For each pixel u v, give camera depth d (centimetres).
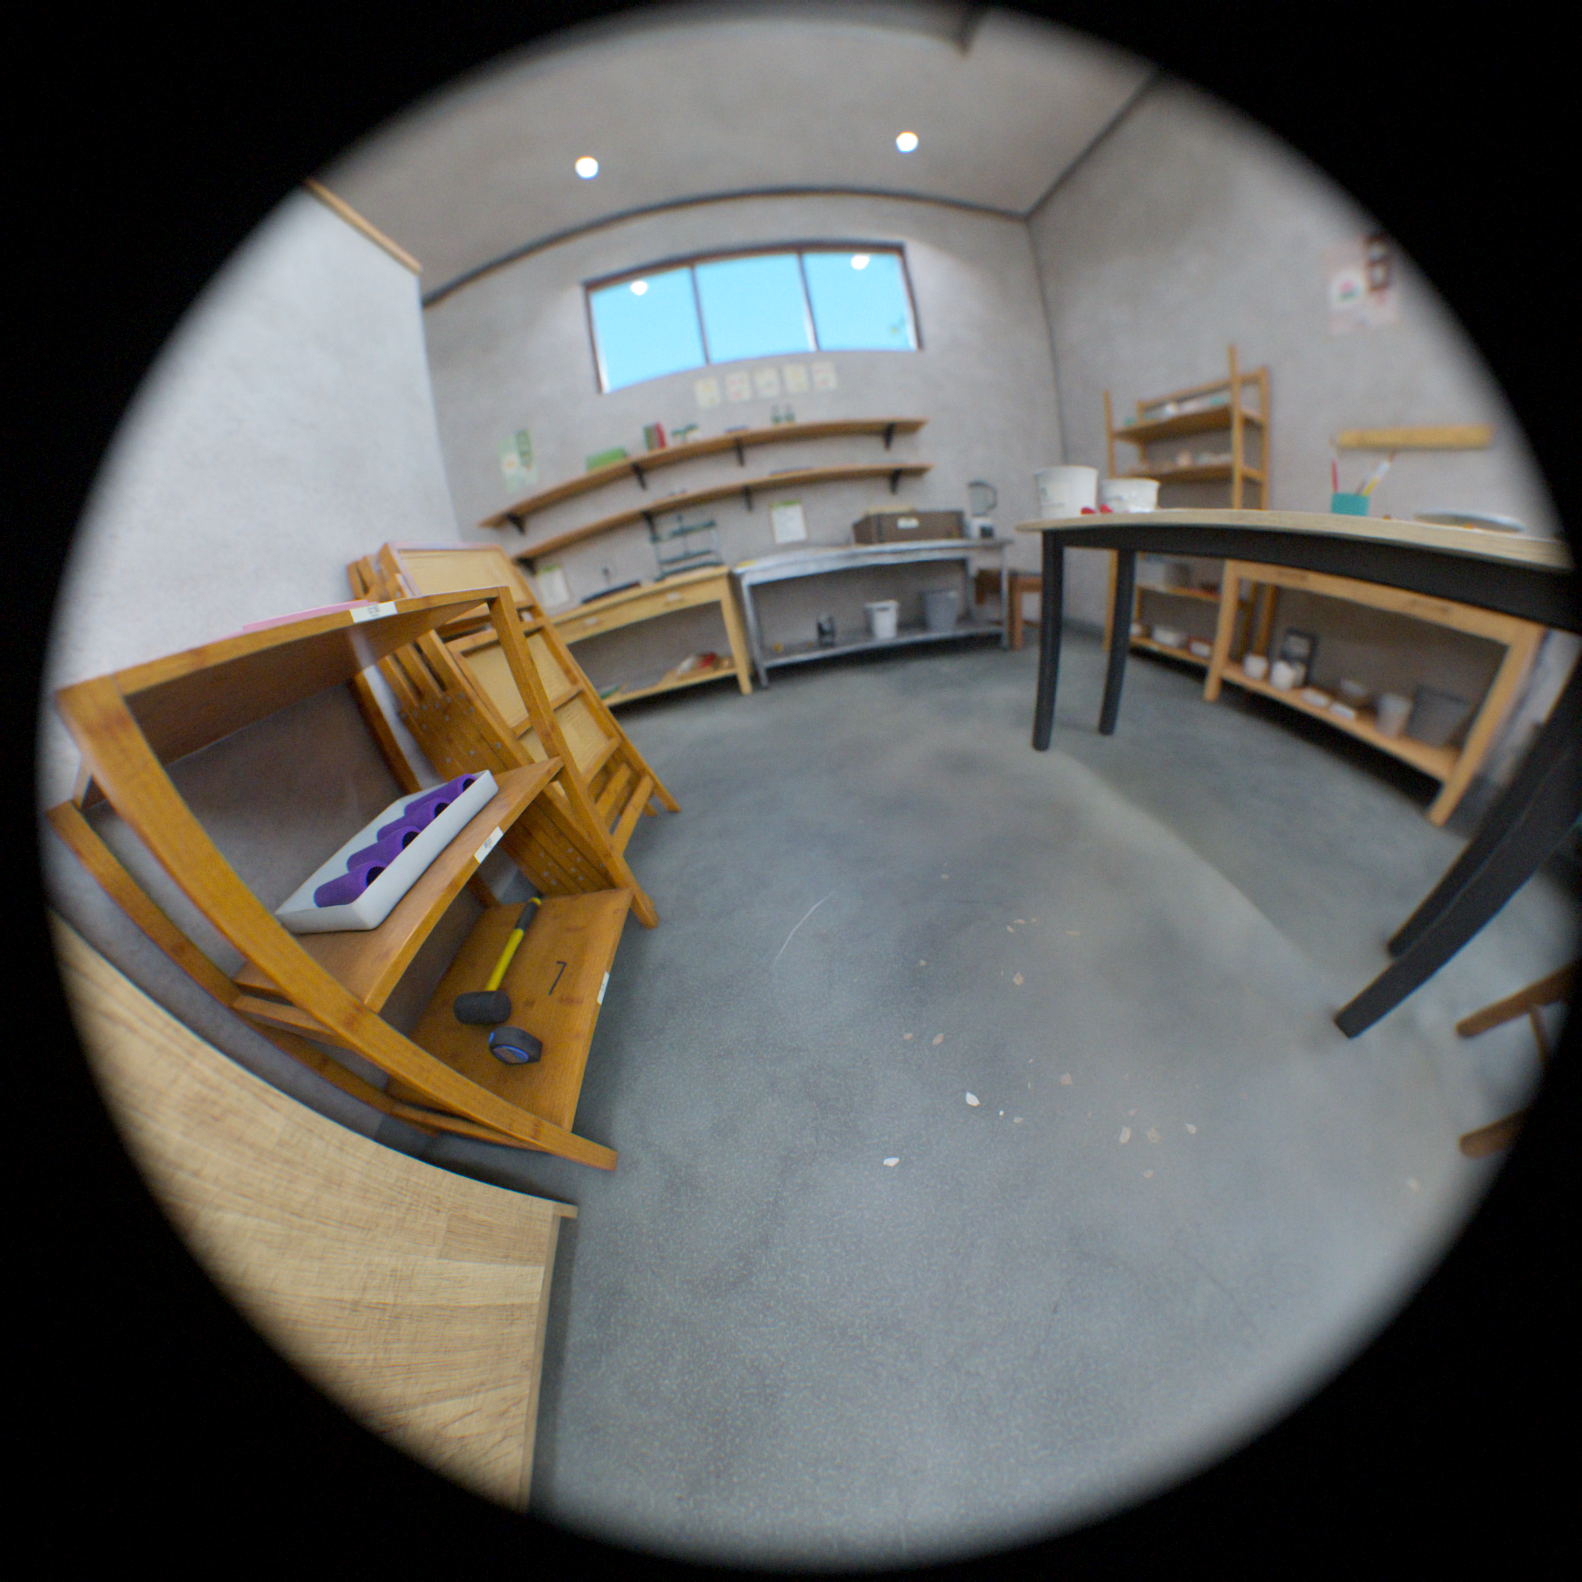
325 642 18.8
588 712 99.7
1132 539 61.3
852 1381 13.7
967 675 202.9
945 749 132.6
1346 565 21.8
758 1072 50.9
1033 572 216.4
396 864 27.9
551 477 185.7
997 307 155.2
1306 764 80.5
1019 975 57.8
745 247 124.1
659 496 209.6
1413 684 52.2
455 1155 32.8
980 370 184.3
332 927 22.3
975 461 221.7
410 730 54.7
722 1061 52.8
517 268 94.1
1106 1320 13.2
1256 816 70.6
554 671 94.5
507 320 115.1
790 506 226.5
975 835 91.8
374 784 47.2
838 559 201.3
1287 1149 18.0
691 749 169.4
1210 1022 38.3
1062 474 71.7
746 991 64.6
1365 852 45.6
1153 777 96.5
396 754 51.3
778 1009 60.7
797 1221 31.2
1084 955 57.3
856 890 83.2
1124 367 130.9
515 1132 25.2
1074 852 79.5
